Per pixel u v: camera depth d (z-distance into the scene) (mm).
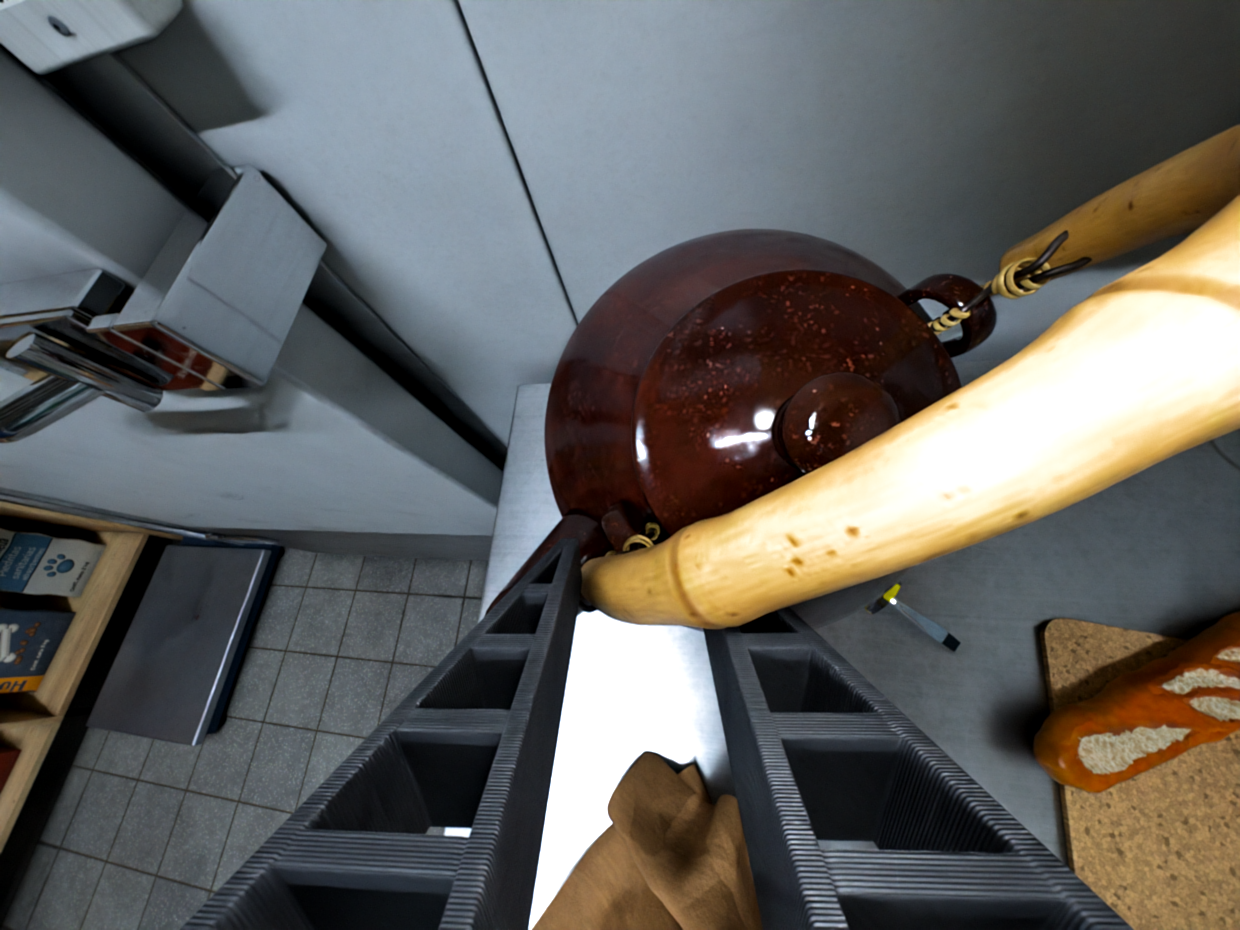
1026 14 167
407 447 452
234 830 1143
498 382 464
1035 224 251
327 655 1290
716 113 208
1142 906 209
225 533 1117
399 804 51
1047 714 250
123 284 226
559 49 189
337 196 264
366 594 1344
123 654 1331
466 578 1299
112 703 1270
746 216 259
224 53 197
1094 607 265
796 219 259
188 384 263
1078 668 251
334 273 325
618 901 237
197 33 190
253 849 1115
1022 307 313
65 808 1260
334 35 188
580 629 322
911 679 269
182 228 225
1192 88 184
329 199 266
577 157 233
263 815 1144
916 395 104
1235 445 284
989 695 259
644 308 149
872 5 168
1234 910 203
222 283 226
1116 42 173
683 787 259
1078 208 89
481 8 177
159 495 732
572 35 184
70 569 1376
